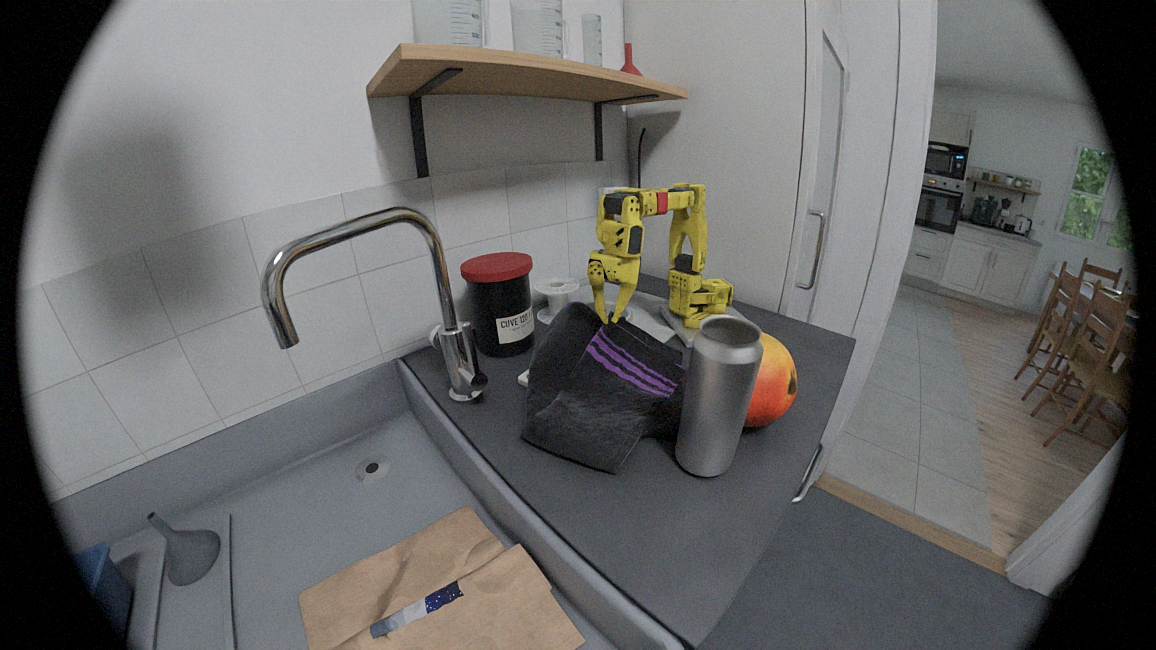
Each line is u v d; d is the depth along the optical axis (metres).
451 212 0.581
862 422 1.503
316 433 0.505
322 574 0.322
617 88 0.567
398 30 0.417
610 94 0.628
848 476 1.227
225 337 0.372
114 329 0.252
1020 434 1.130
